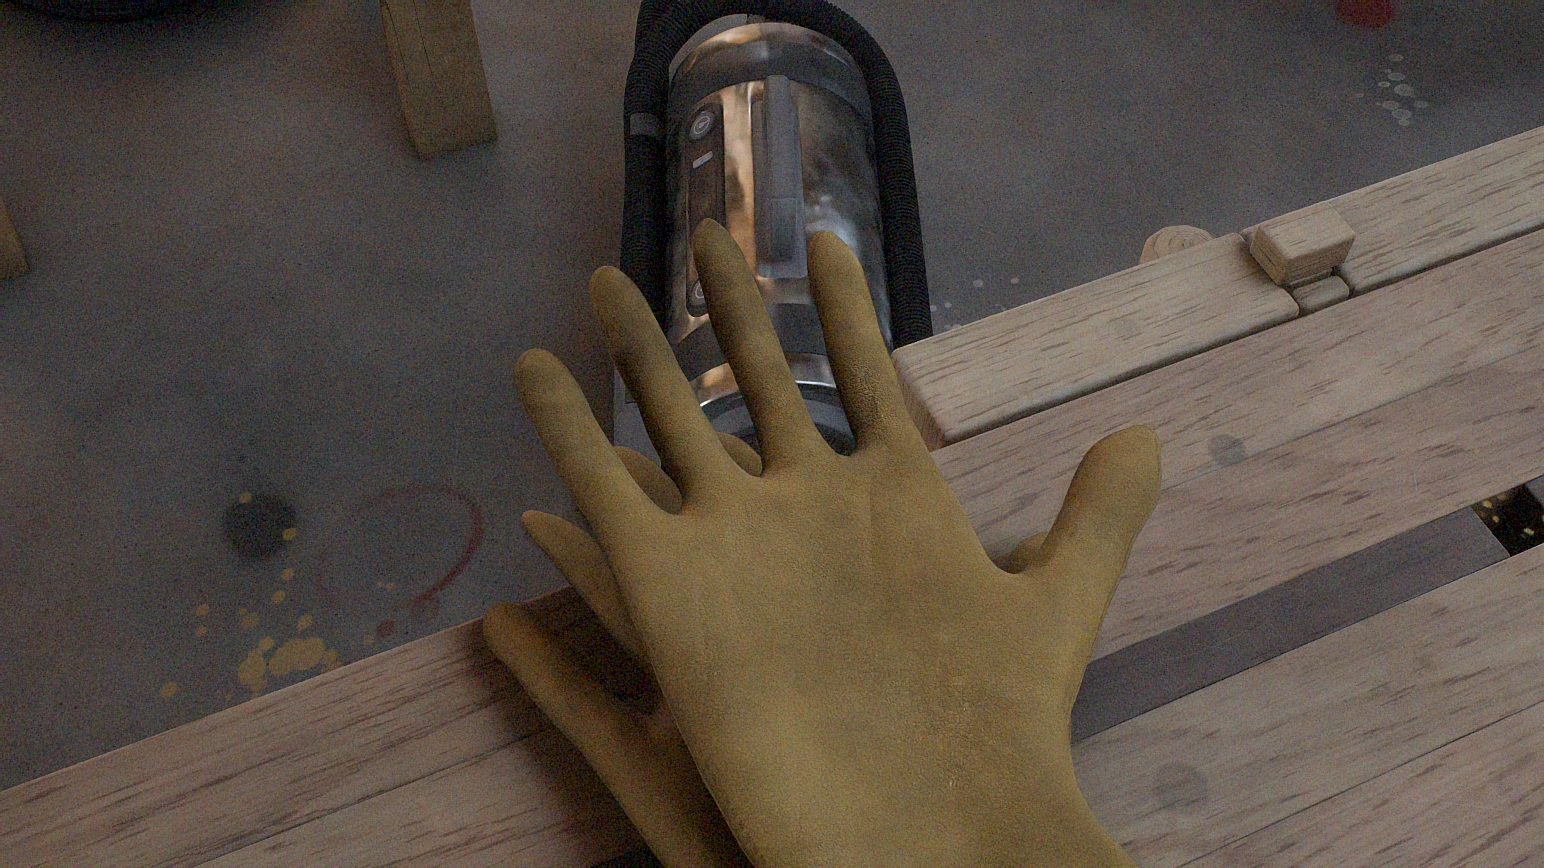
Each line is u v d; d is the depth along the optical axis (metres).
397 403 1.628
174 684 1.445
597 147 1.841
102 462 1.579
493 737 0.441
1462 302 0.539
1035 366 0.520
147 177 1.799
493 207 1.785
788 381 0.445
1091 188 1.822
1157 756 0.443
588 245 1.756
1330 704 0.453
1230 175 1.839
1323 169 1.848
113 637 1.470
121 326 1.677
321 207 1.779
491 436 1.608
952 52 1.947
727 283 0.457
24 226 1.753
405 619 1.488
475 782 0.434
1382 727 0.449
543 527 0.456
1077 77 1.926
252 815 0.427
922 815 0.384
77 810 0.427
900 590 0.410
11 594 1.493
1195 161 1.850
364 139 1.840
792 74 1.532
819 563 0.413
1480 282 0.544
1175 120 1.888
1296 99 1.913
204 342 1.667
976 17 1.984
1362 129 1.887
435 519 1.550
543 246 1.753
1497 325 0.534
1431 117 1.901
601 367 1.660
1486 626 0.468
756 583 0.405
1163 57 1.950
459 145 1.831
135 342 1.665
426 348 1.669
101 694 1.437
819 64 1.554
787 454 0.431
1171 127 1.881
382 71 1.905
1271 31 1.982
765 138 1.482
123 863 0.419
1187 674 0.457
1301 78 1.934
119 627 1.476
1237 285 0.542
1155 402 0.512
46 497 1.555
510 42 1.939
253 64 1.907
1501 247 0.554
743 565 0.408
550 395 0.425
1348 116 1.899
